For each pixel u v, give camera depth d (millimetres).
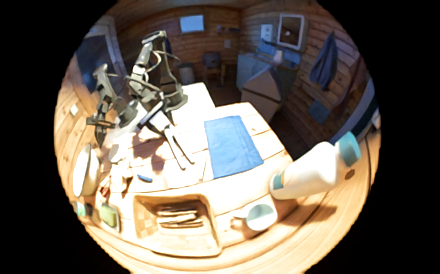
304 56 647
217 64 1771
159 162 272
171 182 234
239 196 211
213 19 1197
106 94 178
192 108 524
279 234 94
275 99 670
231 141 314
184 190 222
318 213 68
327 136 689
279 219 151
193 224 152
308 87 820
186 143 319
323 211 60
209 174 252
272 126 1309
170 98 494
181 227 151
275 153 284
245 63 1331
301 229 66
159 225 144
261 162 266
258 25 988
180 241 108
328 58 302
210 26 1345
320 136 807
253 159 274
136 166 257
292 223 105
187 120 391
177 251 71
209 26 1340
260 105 803
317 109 740
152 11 492
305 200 160
